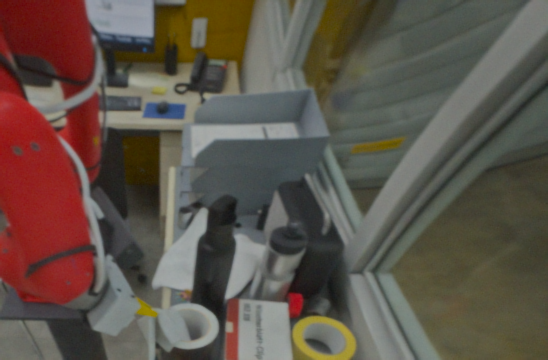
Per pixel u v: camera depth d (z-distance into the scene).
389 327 0.620
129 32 1.917
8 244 0.342
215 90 1.937
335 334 0.661
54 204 0.300
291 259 0.604
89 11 1.901
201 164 0.851
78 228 0.323
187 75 2.098
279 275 0.641
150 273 2.196
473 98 0.516
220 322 0.731
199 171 0.965
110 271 0.443
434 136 0.549
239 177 0.874
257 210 0.947
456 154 0.541
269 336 0.619
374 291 0.669
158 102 1.898
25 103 0.280
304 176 0.722
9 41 0.391
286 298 0.732
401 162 0.597
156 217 2.554
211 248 0.566
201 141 0.928
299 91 0.939
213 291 0.633
